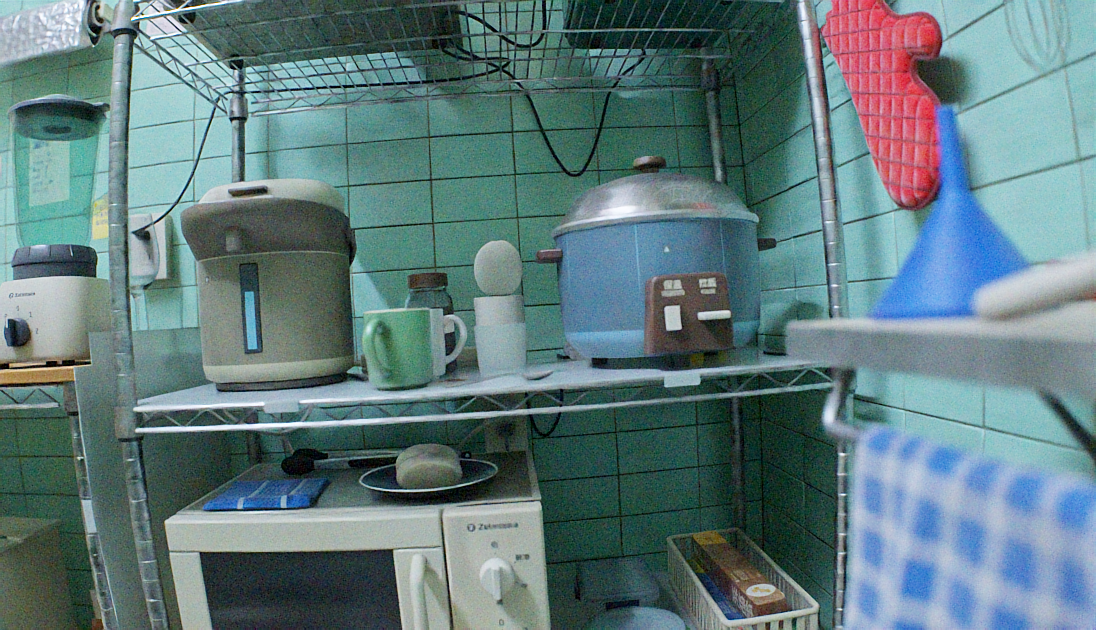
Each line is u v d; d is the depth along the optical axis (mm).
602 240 827
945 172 365
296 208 808
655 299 774
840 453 779
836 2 731
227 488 893
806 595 838
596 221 825
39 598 964
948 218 355
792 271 1078
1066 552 200
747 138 1228
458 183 1229
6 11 1165
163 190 1192
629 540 1244
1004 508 234
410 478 802
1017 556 228
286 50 948
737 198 869
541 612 761
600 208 839
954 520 265
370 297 1217
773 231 1146
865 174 819
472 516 757
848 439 377
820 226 963
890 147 663
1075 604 199
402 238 1221
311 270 865
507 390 743
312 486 867
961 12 580
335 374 923
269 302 839
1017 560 228
